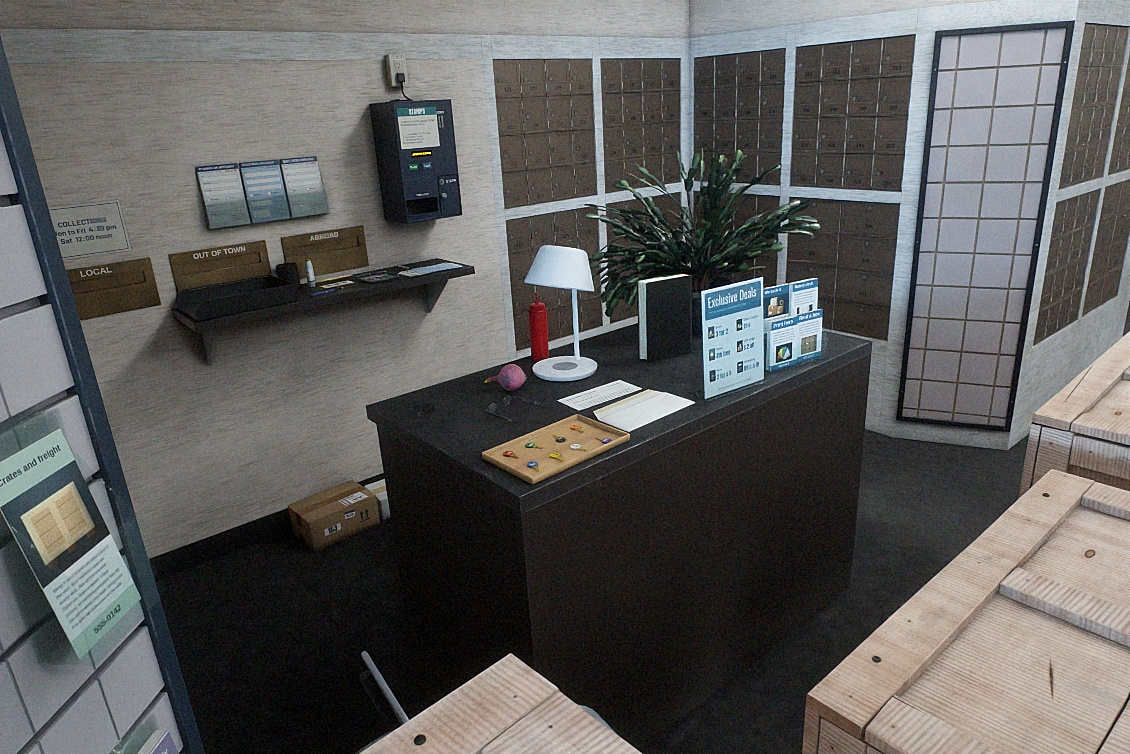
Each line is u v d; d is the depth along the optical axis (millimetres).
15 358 728
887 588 2559
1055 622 977
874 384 3672
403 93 2975
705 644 2051
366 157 2990
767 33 3628
